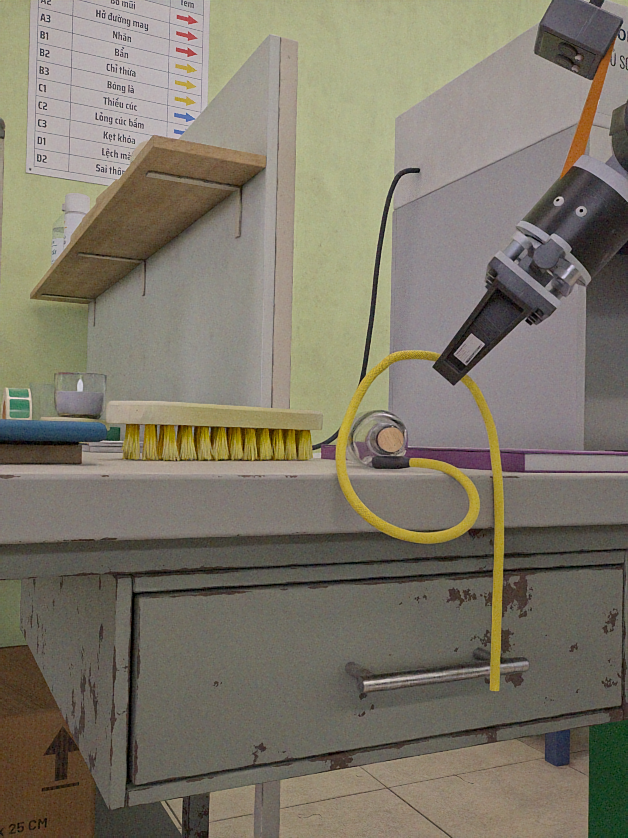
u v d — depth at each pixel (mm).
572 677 595
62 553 440
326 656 508
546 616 586
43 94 2449
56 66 2466
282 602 495
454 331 1045
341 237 2890
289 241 1210
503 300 480
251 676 486
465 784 1949
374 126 2955
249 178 1247
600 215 462
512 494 507
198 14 2664
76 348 2485
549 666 586
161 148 1128
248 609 485
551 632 587
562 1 465
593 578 606
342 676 513
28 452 491
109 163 2532
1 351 2391
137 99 2573
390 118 2985
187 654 469
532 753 2156
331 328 2869
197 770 471
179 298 1586
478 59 3162
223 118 1379
